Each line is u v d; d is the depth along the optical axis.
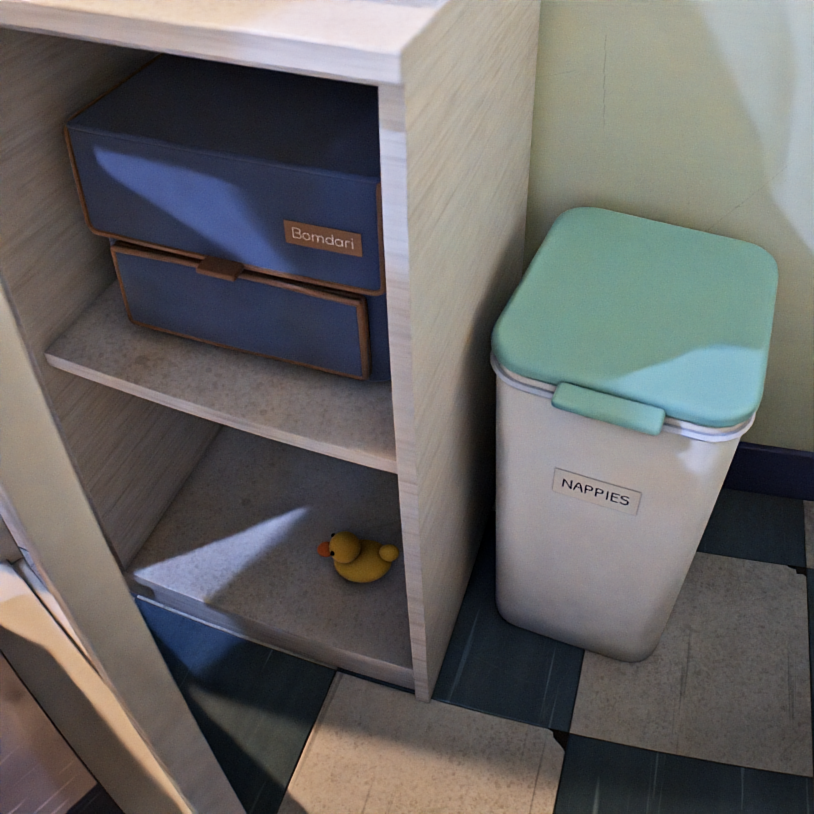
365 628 0.851
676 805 0.743
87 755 0.632
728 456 0.701
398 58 0.430
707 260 0.853
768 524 1.100
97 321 0.769
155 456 0.936
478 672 0.885
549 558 0.842
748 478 1.142
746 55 0.878
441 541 0.776
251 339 0.721
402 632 0.850
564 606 0.880
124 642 0.435
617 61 0.917
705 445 0.681
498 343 0.727
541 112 0.967
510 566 0.879
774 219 0.957
